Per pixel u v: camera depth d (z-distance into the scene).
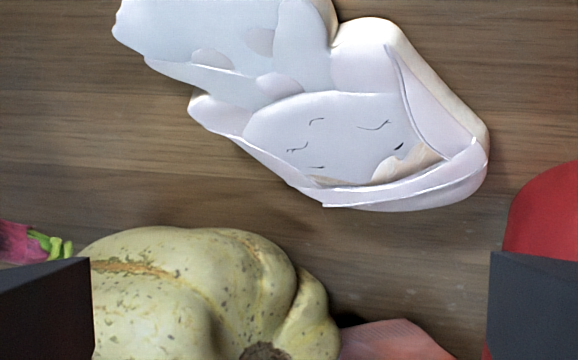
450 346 0.390
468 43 0.241
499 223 0.306
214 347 0.304
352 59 0.241
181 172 0.327
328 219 0.329
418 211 0.311
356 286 0.365
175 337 0.295
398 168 0.273
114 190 0.349
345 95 0.253
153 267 0.308
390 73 0.241
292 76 0.252
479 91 0.255
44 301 0.099
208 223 0.352
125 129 0.313
